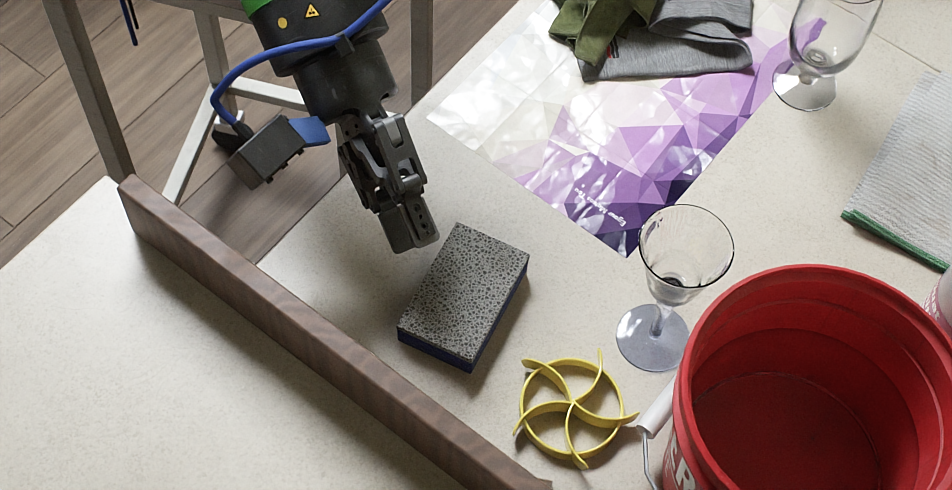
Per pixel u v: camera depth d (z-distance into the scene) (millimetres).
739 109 1321
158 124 2359
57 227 1025
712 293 1224
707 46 1350
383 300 1210
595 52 1322
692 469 977
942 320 1086
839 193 1279
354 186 1169
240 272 939
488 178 1275
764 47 1358
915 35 1372
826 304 1050
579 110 1314
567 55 1346
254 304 949
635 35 1354
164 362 975
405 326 1164
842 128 1314
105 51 2430
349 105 1073
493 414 1161
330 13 1059
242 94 2168
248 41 2450
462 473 914
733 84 1335
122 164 1799
